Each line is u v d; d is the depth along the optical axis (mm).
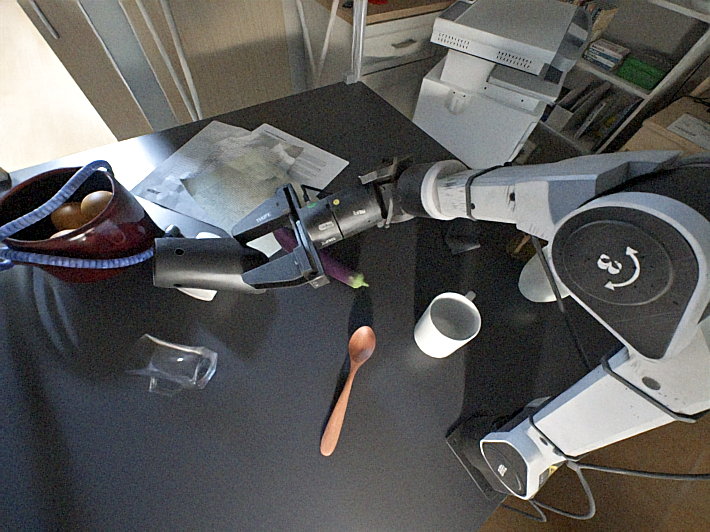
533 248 554
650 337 134
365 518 374
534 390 474
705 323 133
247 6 1170
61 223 501
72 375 439
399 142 808
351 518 373
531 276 519
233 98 1397
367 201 334
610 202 128
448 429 435
